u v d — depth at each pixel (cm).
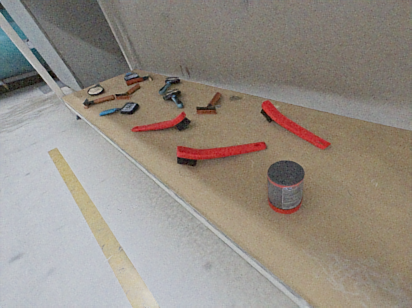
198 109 84.1
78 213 78.3
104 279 57.6
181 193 53.7
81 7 135.9
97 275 58.8
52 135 134.4
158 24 116.0
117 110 98.8
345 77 65.2
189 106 92.4
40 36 139.0
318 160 54.3
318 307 31.7
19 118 167.9
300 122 68.6
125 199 79.6
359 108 67.7
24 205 87.0
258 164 57.0
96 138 121.4
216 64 102.4
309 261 36.3
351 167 50.6
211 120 79.6
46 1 124.9
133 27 136.7
